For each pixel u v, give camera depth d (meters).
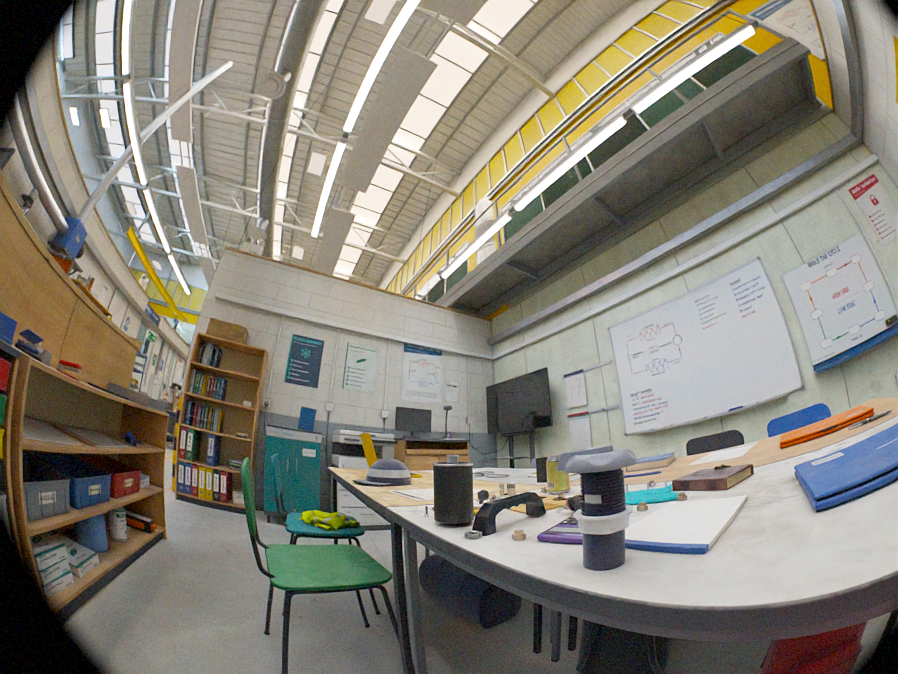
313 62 4.465
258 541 0.628
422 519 0.497
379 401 3.462
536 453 3.553
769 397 1.534
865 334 0.837
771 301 1.651
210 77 2.491
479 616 0.824
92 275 1.602
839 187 1.002
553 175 2.576
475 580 0.975
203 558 0.798
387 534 2.242
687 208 2.477
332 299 3.548
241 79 4.175
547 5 3.708
